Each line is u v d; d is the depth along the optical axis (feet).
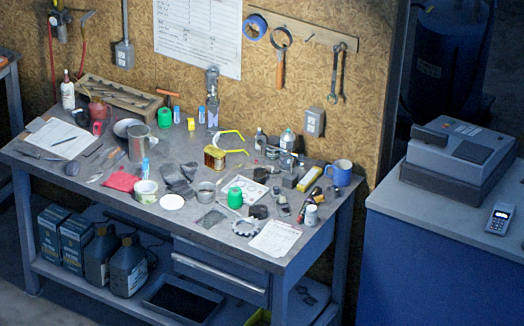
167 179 19.274
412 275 19.106
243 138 20.107
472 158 18.140
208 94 19.677
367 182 19.339
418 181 18.717
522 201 18.479
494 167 18.470
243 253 18.267
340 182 19.083
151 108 20.429
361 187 19.461
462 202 18.520
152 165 19.712
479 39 23.334
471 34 23.204
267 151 19.620
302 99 19.145
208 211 18.873
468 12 23.435
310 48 18.533
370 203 18.639
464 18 23.323
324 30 18.164
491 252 17.906
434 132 18.305
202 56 19.768
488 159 18.160
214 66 19.744
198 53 19.780
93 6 20.508
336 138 19.198
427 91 24.143
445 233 18.173
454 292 18.833
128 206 19.112
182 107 20.642
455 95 24.008
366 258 19.435
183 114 20.629
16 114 22.683
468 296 18.727
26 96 22.665
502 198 18.546
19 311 21.832
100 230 20.685
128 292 20.775
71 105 20.763
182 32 19.725
